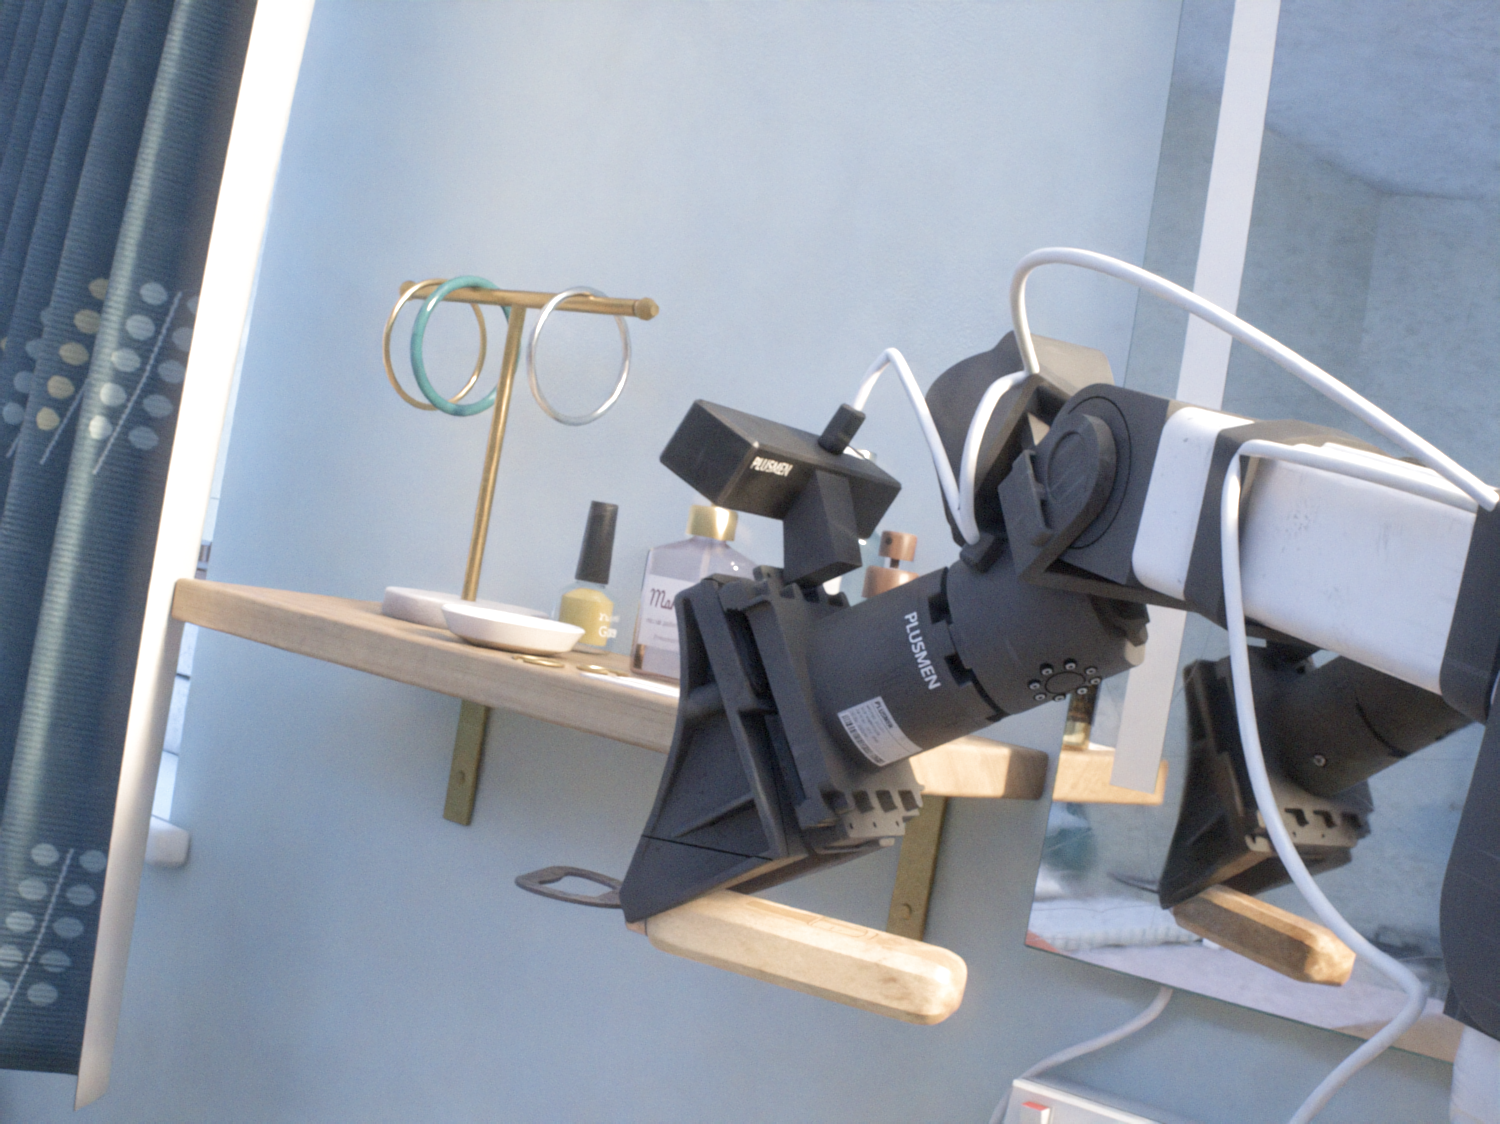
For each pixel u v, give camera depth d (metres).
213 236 1.154
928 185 1.089
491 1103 1.226
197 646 1.446
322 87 1.420
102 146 1.223
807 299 1.133
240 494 1.430
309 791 1.355
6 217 1.295
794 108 1.151
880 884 1.067
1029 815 1.016
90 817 1.207
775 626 0.795
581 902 0.836
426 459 1.313
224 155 1.221
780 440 0.807
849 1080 1.067
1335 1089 0.568
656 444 1.192
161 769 1.669
